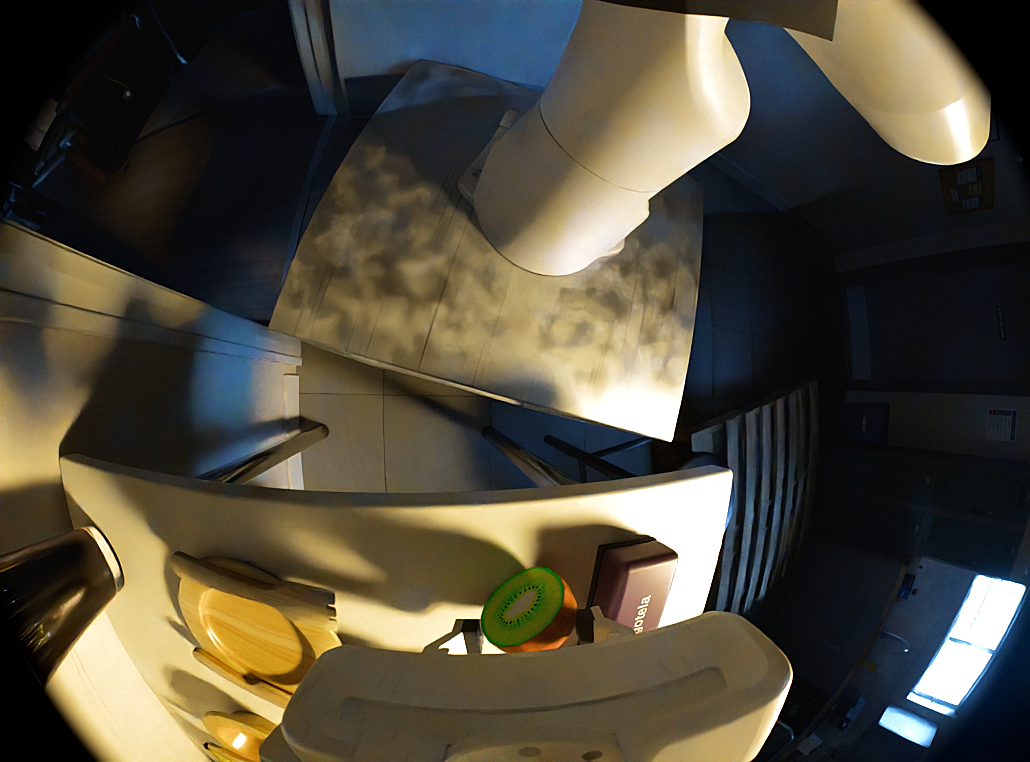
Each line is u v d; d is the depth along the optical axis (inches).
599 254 11.91
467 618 6.84
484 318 11.40
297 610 4.99
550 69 25.54
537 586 6.31
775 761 31.81
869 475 48.19
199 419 13.39
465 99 10.75
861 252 56.11
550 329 12.11
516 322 11.73
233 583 4.53
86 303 3.85
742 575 45.87
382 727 2.53
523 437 37.72
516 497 7.38
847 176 32.91
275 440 24.93
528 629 5.27
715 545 9.22
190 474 11.98
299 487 29.18
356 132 30.23
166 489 4.55
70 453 3.31
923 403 39.76
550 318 12.10
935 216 22.41
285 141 27.27
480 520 6.89
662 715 2.42
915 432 42.06
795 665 48.94
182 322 10.84
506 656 4.36
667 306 13.73
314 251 9.53
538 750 2.10
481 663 4.16
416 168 10.42
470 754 2.03
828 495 60.26
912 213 28.32
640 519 8.13
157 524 4.35
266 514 5.49
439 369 11.01
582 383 12.54
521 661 4.17
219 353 14.93
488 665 4.10
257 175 26.67
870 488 47.14
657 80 3.37
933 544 23.86
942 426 32.65
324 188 29.84
